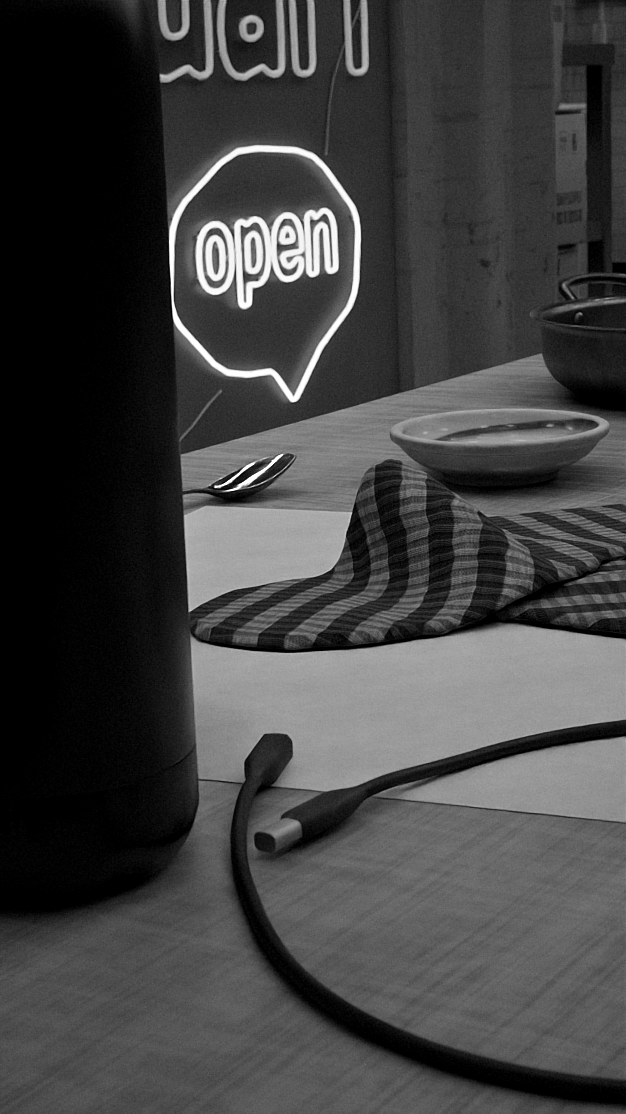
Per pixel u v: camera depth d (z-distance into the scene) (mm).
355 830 474
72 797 423
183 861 459
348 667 609
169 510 431
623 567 700
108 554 417
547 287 2819
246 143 2199
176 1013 382
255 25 2195
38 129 394
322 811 467
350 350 2417
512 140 2759
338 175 2362
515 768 512
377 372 2475
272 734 519
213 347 2179
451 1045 365
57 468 408
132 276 412
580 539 742
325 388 2377
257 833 457
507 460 856
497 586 652
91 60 398
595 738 533
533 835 466
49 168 396
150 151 415
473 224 2635
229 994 389
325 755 528
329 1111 343
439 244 2612
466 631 644
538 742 524
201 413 2164
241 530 810
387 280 2477
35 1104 349
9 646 414
